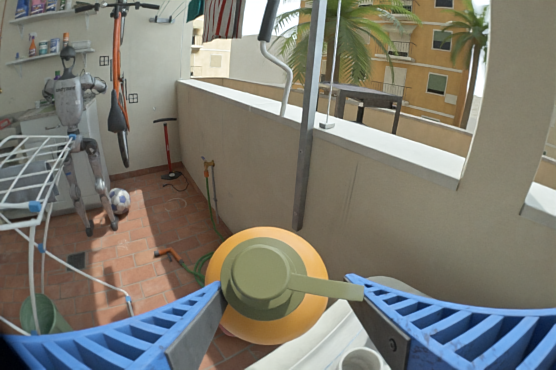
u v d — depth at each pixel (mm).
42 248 353
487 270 311
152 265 971
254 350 645
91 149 951
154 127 1932
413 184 452
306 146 655
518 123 273
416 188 448
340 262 648
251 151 960
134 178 1829
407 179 463
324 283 58
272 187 875
